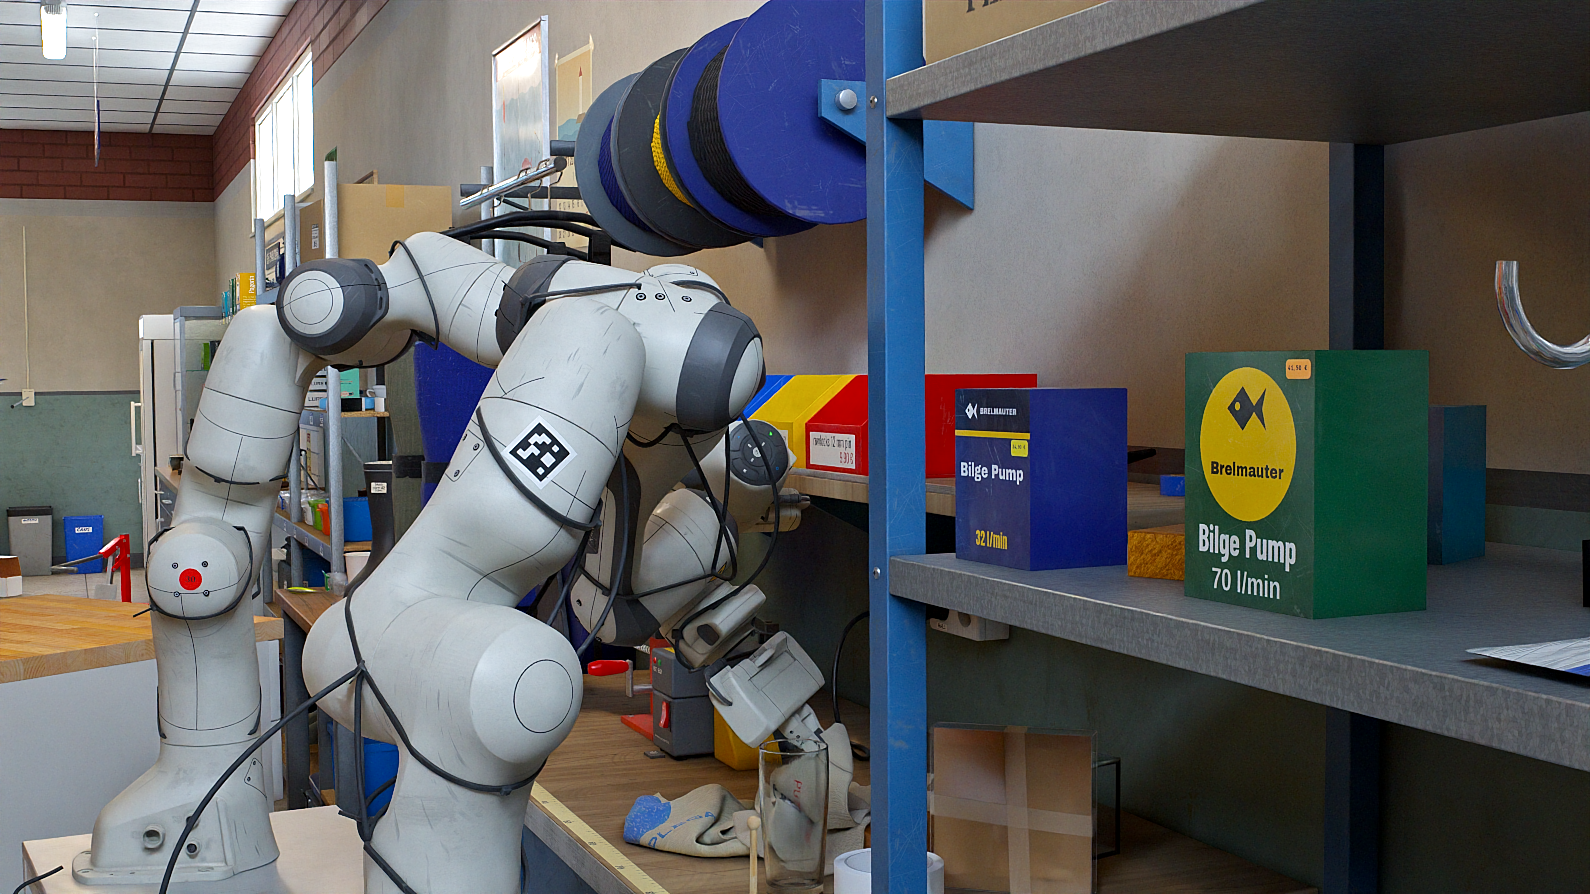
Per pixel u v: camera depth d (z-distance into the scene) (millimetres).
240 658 1971
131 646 3165
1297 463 1036
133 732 3172
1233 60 1136
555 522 1271
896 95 1370
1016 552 1307
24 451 12851
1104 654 2050
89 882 1913
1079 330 2081
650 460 1588
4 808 2957
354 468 7204
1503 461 1470
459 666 1171
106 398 13052
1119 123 1428
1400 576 1052
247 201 10938
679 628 1825
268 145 10422
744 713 1762
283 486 8000
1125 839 1887
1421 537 1057
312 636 1305
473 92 5003
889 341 1400
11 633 3269
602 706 2675
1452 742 1534
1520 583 1186
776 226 2457
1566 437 1406
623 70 3694
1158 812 1956
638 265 3634
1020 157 2195
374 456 6737
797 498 2057
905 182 1399
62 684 3048
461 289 1920
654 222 2632
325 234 4623
